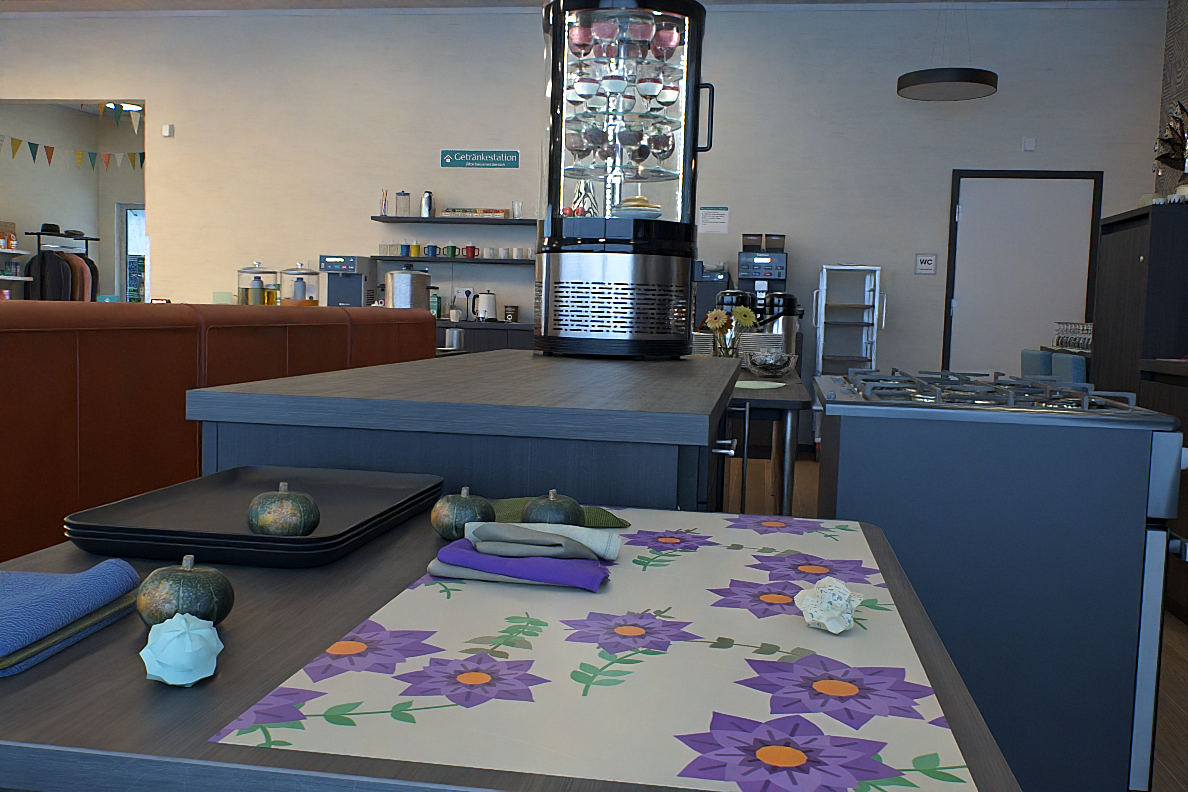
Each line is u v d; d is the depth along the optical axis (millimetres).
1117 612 1961
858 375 2440
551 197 3089
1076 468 1956
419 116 8453
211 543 1084
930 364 7999
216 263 8793
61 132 13290
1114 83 7674
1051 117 7753
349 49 8500
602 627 920
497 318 8471
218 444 1629
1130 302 4260
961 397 2252
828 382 2568
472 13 8317
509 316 8271
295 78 8584
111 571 907
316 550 1078
